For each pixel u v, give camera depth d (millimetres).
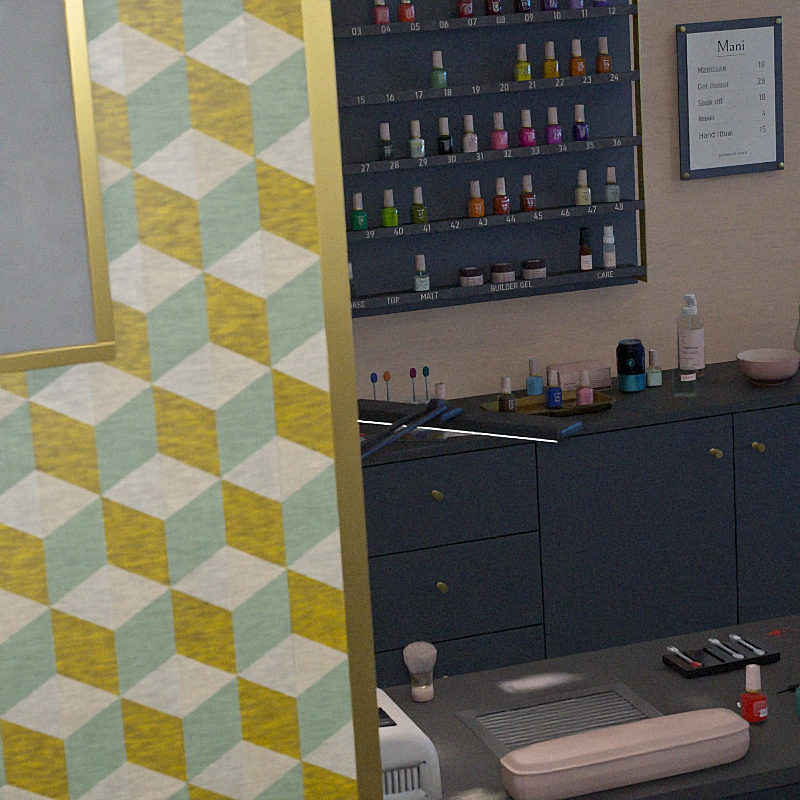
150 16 1622
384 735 2527
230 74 1651
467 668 4016
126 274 1656
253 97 1661
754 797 2719
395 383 4224
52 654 1698
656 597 4121
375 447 2473
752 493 4146
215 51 1644
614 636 4108
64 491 1674
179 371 1685
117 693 1722
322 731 1790
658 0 4246
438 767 2556
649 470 4060
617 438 4024
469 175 4171
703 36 4274
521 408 4132
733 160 4352
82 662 1707
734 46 4301
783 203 4431
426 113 4116
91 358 1639
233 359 1698
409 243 4158
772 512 4169
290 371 1716
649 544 4093
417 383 4240
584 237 4231
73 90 1595
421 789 2551
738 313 4448
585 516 4035
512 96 4168
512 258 4236
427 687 2898
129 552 1702
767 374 4181
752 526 4161
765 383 4211
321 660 1776
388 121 4094
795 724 2744
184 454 1701
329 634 1774
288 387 1718
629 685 2916
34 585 1681
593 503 4035
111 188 1638
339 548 1761
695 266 4393
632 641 4123
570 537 4033
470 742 2750
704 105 4306
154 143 1642
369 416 2682
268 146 1673
